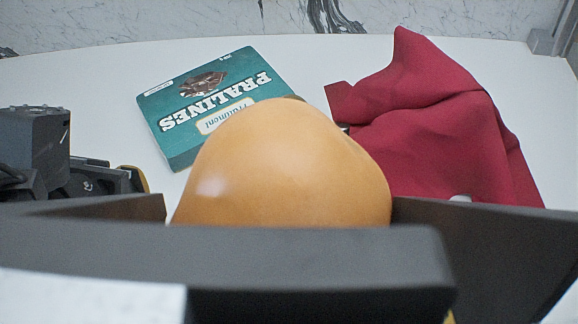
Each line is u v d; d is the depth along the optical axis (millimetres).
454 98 464
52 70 717
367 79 562
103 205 84
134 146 603
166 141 561
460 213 91
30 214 54
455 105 459
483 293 77
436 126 468
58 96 674
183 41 739
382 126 507
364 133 523
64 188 353
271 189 111
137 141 608
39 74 713
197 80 626
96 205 81
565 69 684
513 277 67
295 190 111
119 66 709
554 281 55
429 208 110
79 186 378
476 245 82
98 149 602
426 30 724
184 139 562
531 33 699
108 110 648
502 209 78
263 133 118
